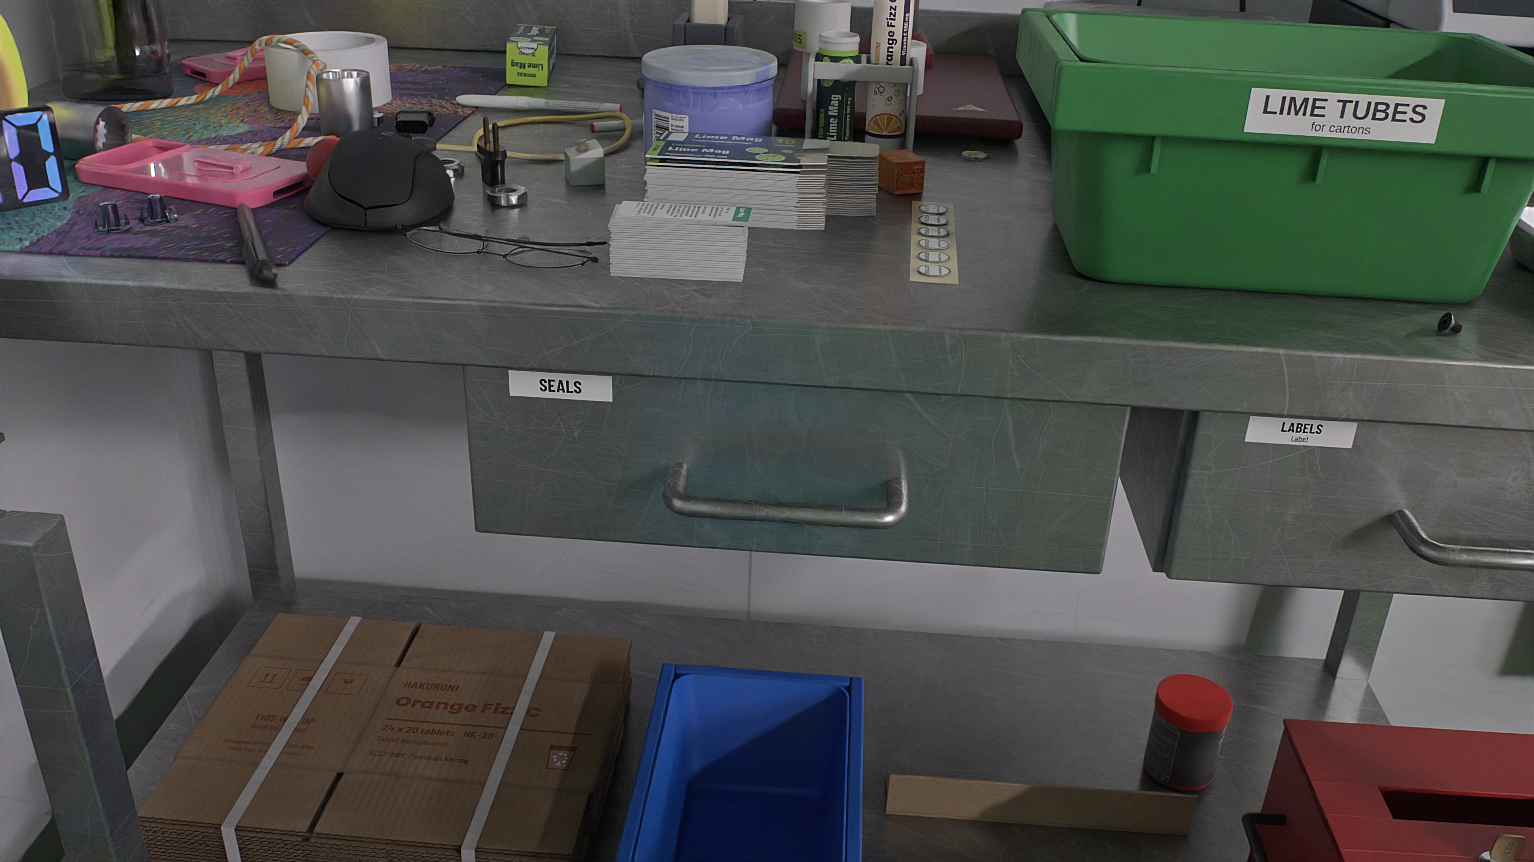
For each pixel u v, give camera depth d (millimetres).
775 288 733
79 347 1320
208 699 1415
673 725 1244
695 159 816
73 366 1311
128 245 760
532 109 1094
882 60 943
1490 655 1628
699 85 891
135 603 1461
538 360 714
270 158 890
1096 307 724
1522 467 728
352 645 1393
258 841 1152
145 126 1010
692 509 727
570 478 777
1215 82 670
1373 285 741
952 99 1090
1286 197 716
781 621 1683
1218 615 1631
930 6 1333
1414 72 831
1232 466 741
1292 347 681
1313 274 741
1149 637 1653
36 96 1100
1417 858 975
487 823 1165
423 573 1692
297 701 1307
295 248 763
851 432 750
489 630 1427
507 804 1187
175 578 1549
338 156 808
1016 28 1274
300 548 1690
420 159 828
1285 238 730
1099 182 723
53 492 1290
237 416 1471
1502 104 663
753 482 769
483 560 1676
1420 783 1051
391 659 1374
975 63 1237
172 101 1065
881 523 723
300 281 719
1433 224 718
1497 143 672
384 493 1643
